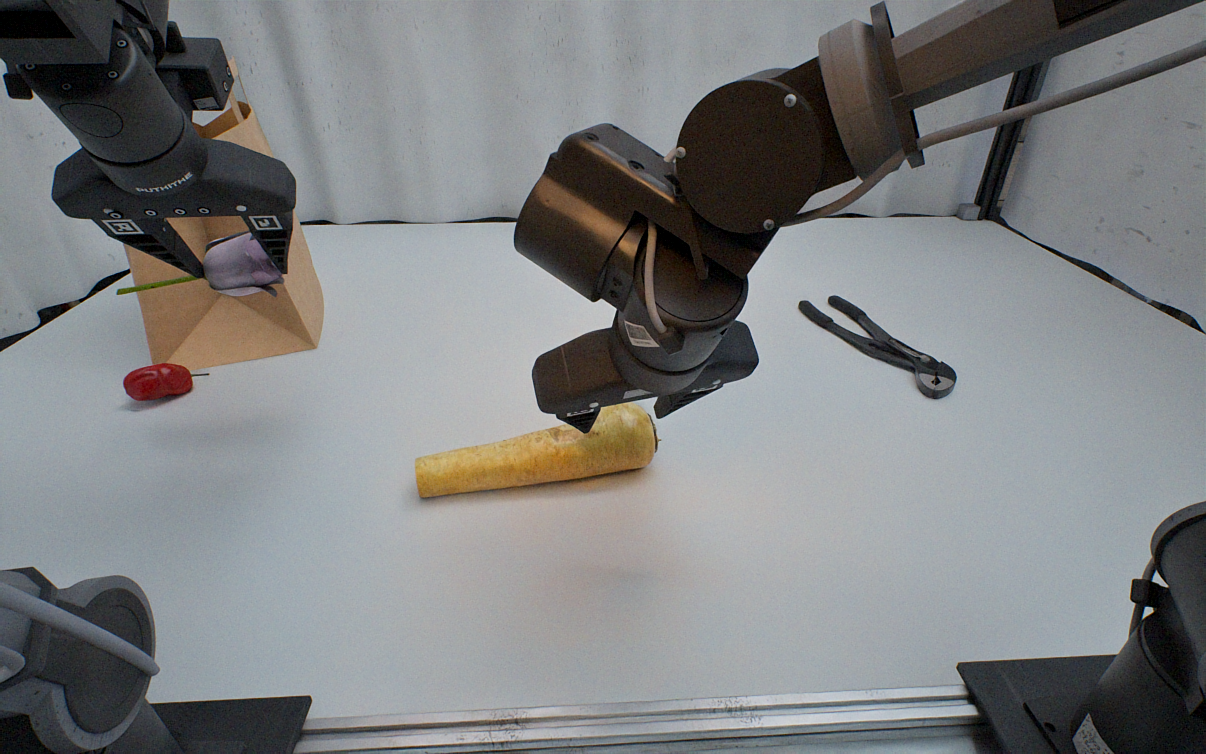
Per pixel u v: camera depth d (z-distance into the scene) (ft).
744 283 0.932
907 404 2.139
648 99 3.597
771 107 0.703
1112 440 1.967
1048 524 1.650
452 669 1.286
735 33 3.450
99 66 1.060
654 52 3.479
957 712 1.145
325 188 3.737
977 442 1.956
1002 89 3.696
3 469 1.826
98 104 1.058
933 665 1.298
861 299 2.891
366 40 3.346
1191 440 1.969
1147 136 2.944
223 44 3.346
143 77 1.098
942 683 1.264
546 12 3.353
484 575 1.496
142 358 2.391
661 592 1.455
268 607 1.415
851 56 0.668
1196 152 2.680
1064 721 1.099
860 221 3.917
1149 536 1.614
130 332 2.577
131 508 1.688
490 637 1.351
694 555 1.553
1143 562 1.539
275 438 1.959
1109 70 3.096
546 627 1.373
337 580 1.482
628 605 1.424
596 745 1.130
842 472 1.829
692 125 0.750
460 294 2.923
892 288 3.004
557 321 2.681
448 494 1.741
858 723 1.130
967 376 2.300
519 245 0.964
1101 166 3.170
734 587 1.469
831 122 0.708
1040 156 3.574
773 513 1.681
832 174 0.734
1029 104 0.603
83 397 2.156
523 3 3.309
